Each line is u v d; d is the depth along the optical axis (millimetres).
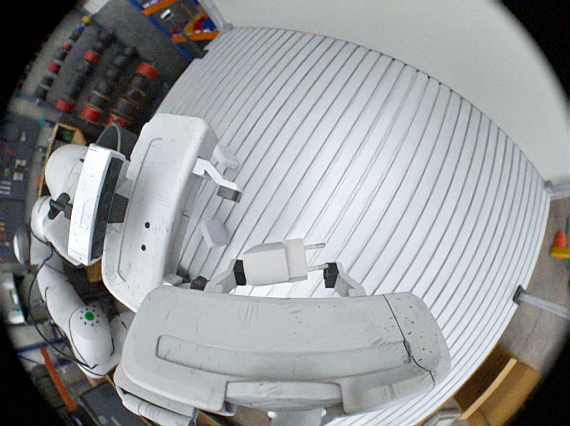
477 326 336
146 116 1531
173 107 640
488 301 334
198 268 554
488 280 342
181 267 572
